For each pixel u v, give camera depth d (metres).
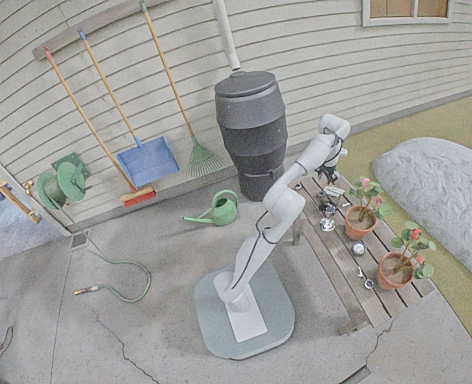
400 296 0.617
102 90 1.345
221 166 2.063
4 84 1.060
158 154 1.732
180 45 1.297
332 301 1.135
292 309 0.921
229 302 0.831
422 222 1.267
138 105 1.496
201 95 1.576
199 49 1.349
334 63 1.619
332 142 0.620
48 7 0.884
